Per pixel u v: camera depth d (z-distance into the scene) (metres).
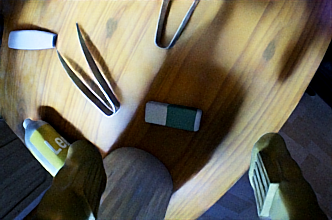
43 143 0.204
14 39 0.207
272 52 0.158
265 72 0.166
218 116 0.190
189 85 0.187
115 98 0.205
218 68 0.175
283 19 0.144
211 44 0.170
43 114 0.247
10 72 0.245
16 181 0.767
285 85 0.164
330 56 0.177
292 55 0.153
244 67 0.169
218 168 0.208
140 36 0.182
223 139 0.196
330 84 0.325
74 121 0.234
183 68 0.183
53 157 0.202
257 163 0.088
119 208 0.132
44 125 0.220
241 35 0.160
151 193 0.169
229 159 0.202
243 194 1.069
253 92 0.175
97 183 0.087
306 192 0.053
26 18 0.204
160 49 0.182
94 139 0.235
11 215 0.756
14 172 0.729
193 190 0.225
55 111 0.238
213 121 0.193
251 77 0.171
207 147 0.203
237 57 0.168
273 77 0.165
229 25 0.160
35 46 0.200
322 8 0.125
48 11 0.193
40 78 0.228
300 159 0.917
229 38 0.164
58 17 0.193
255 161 0.092
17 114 0.270
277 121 0.177
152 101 0.197
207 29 0.166
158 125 0.207
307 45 0.145
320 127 0.833
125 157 0.196
